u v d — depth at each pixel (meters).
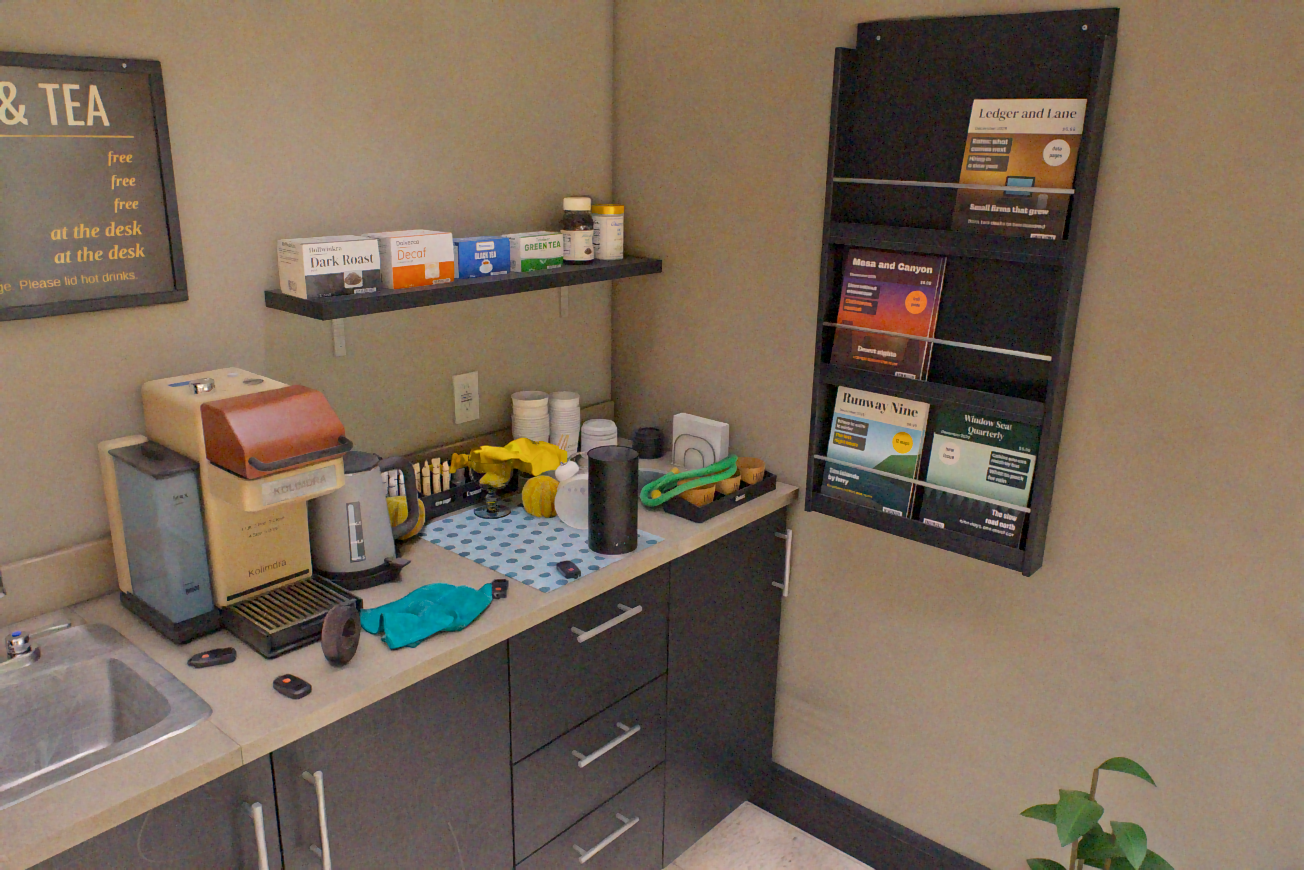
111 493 1.616
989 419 1.966
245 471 1.452
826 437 2.218
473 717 1.678
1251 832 1.828
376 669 1.515
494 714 1.717
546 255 2.210
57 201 1.565
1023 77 1.799
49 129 1.536
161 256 1.703
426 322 2.170
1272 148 1.587
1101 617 1.928
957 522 2.013
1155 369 1.770
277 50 1.796
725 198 2.305
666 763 2.169
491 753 1.731
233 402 1.510
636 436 2.515
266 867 1.364
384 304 1.844
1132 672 1.911
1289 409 1.647
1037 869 1.851
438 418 2.250
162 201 1.686
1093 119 1.675
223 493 1.512
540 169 2.332
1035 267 1.856
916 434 2.066
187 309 1.766
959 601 2.124
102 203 1.615
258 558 1.644
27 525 1.636
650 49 2.358
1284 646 1.726
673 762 2.190
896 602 2.228
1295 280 1.603
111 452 1.581
